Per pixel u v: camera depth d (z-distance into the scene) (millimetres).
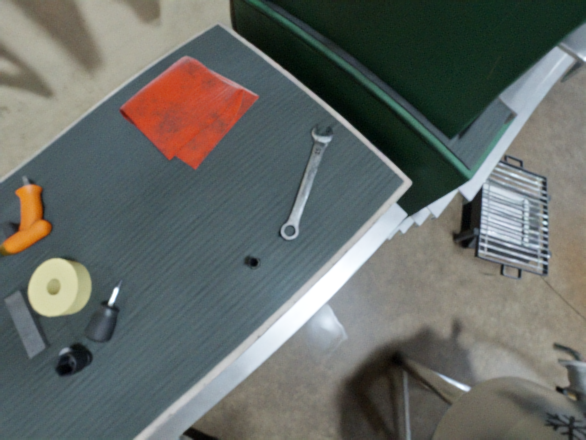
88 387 324
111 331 331
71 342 338
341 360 1193
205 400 381
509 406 621
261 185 413
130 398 324
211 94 444
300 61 491
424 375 942
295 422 1108
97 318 322
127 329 349
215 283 373
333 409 1130
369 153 434
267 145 430
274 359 1184
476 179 440
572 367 685
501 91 272
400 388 1162
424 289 1292
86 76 413
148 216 393
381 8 313
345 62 420
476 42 257
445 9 257
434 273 1315
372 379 1172
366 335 1227
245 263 382
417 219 618
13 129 383
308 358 1191
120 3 368
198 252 382
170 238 386
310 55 457
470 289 1298
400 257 1330
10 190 393
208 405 379
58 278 332
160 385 332
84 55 386
